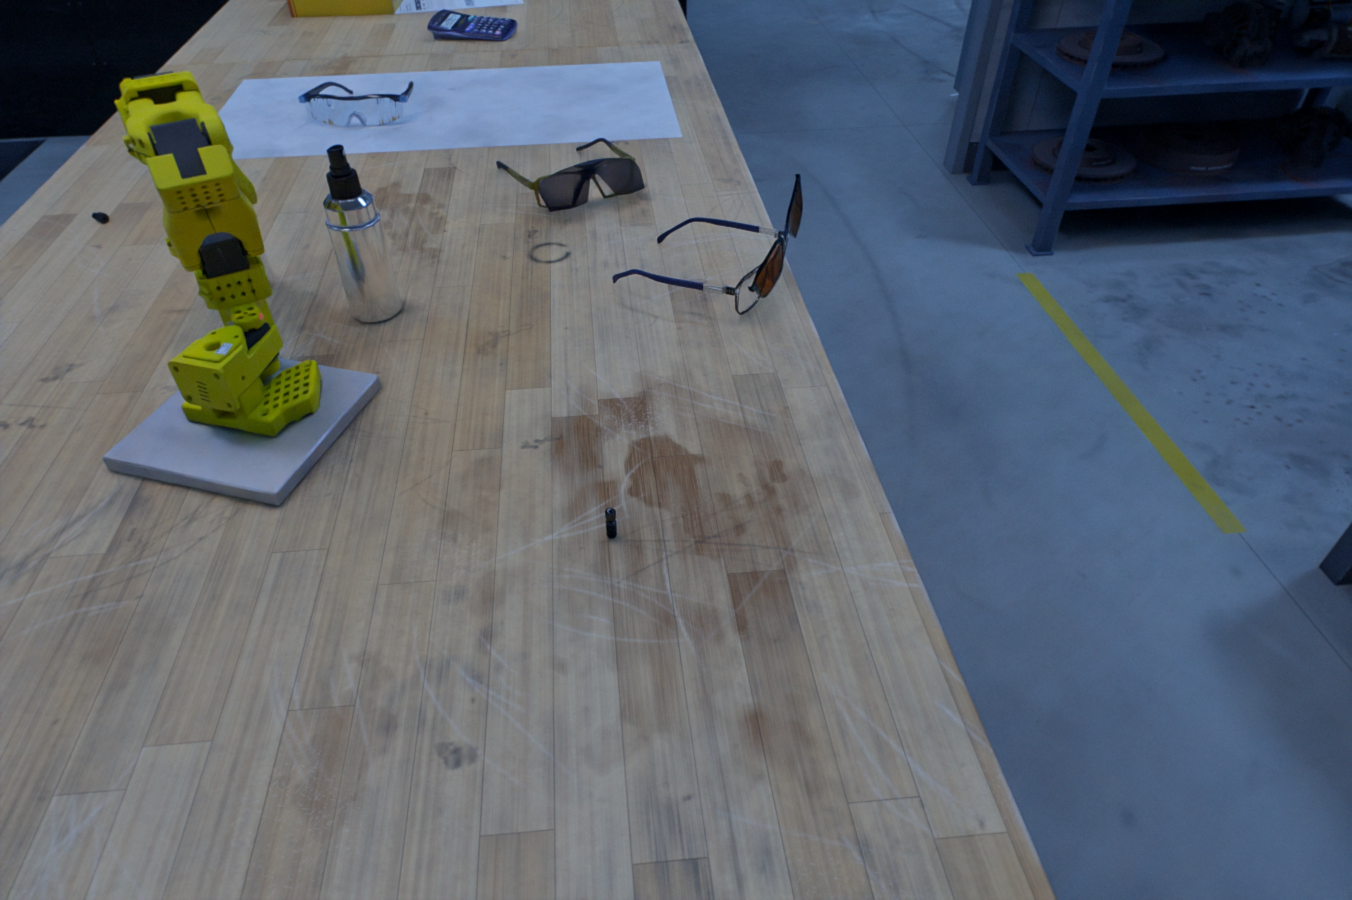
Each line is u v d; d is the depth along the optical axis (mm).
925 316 2332
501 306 882
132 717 532
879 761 504
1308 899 1208
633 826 477
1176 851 1260
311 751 514
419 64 1456
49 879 460
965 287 2439
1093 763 1364
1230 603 1595
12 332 859
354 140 1213
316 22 1651
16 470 705
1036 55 2496
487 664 558
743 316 861
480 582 609
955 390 2087
